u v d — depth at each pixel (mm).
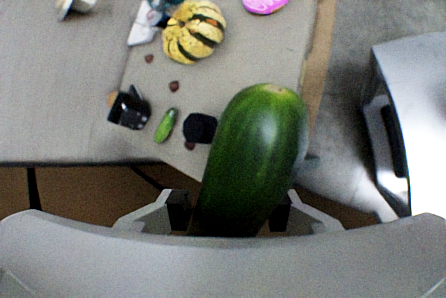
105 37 533
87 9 412
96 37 509
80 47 480
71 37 442
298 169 61
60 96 483
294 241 53
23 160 421
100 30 509
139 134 542
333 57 979
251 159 59
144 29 573
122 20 553
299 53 288
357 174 904
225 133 64
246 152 59
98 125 623
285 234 466
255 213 71
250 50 341
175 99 455
